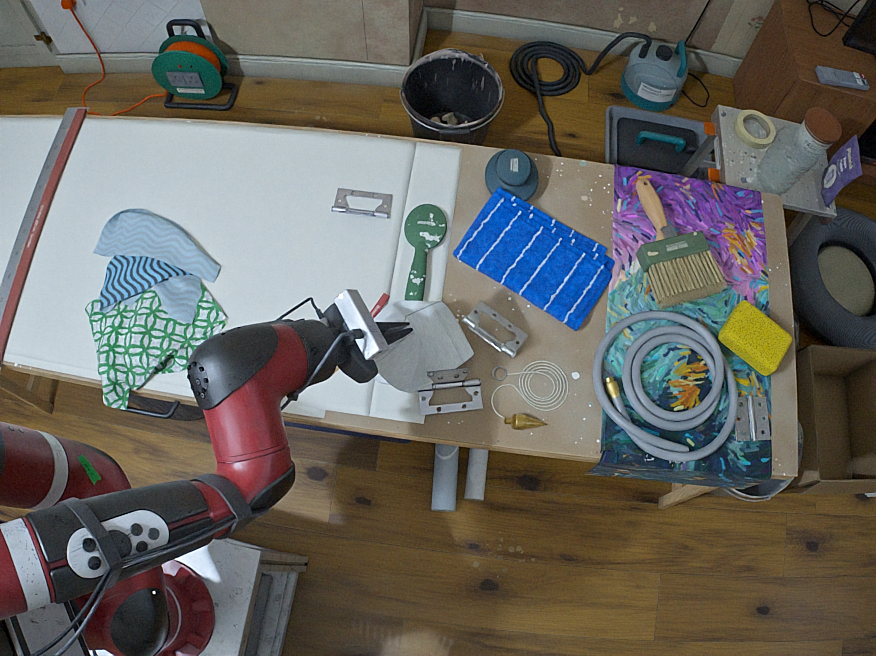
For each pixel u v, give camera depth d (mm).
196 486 672
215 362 695
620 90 2244
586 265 1159
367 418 1074
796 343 1663
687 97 2239
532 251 1166
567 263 1159
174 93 2132
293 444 1793
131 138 1265
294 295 1147
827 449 1795
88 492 822
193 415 1712
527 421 1055
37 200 1212
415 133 2024
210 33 2065
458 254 1164
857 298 1924
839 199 2115
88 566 551
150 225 1161
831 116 1511
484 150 1259
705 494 1756
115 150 1254
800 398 1669
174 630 1010
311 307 1139
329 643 1607
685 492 1513
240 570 1153
